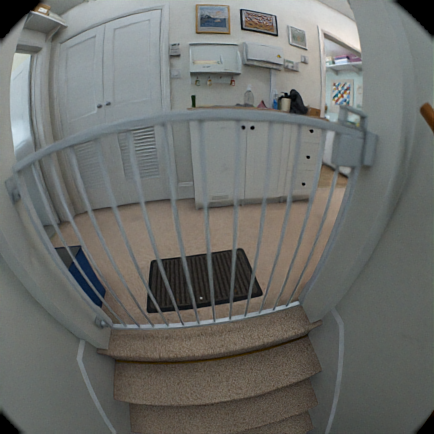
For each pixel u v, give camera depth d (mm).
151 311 778
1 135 147
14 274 267
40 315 337
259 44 957
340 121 296
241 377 658
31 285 301
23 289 293
